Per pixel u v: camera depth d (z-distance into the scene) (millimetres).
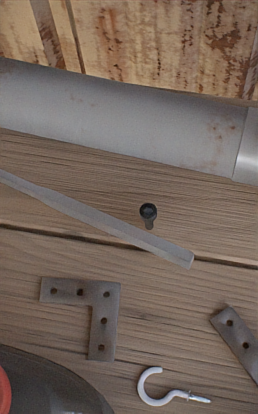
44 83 543
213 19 696
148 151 542
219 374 523
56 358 532
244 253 551
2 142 590
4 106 547
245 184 569
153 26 727
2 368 389
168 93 545
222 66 777
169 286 545
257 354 522
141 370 526
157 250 522
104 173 577
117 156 581
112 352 527
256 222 558
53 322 540
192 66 788
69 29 795
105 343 529
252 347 524
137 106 533
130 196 570
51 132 553
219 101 593
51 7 759
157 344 532
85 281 545
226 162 530
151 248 525
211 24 705
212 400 517
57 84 542
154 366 526
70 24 784
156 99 537
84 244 559
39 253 558
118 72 832
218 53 753
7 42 813
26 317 542
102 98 537
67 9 755
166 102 535
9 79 545
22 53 831
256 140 520
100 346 533
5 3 737
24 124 553
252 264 551
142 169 577
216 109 533
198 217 562
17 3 733
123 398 520
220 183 570
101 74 844
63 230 564
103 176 576
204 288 543
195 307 539
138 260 553
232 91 825
